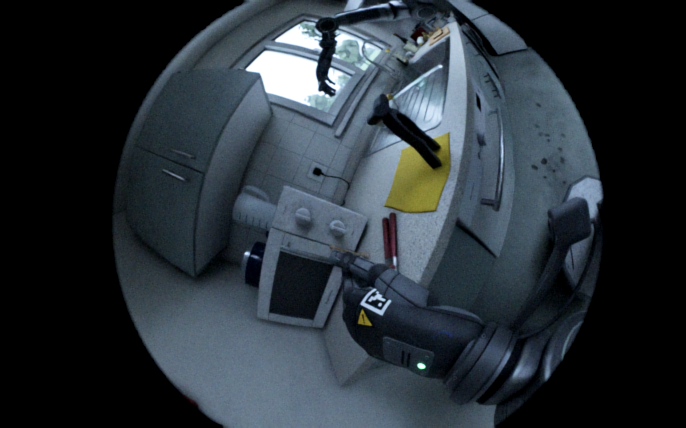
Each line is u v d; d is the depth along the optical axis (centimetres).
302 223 33.6
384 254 30.6
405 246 27.6
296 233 35.6
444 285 33.7
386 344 8.0
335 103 64.7
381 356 8.7
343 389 24.3
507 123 45.7
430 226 23.6
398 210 33.1
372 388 26.4
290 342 36.6
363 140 72.8
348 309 11.1
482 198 31.2
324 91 37.6
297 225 35.3
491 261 52.9
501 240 51.8
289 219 34.2
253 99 30.8
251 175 57.0
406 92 51.2
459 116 21.5
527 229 47.2
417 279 22.2
